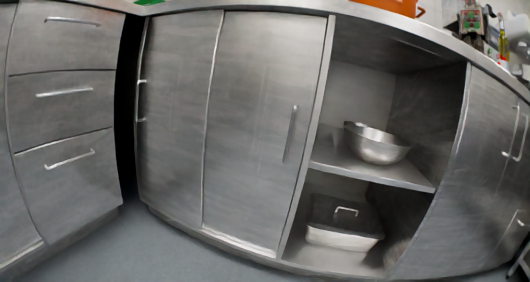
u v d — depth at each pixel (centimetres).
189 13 51.8
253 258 67.8
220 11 49.1
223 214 62.9
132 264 49.5
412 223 48.2
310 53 46.5
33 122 26.0
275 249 60.1
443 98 45.5
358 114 105.7
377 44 54.1
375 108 102.2
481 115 32.8
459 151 37.0
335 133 92.1
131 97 128.6
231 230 63.5
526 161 24.3
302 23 45.5
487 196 33.8
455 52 32.0
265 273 63.0
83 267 36.0
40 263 22.0
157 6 52.4
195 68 54.3
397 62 67.3
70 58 34.9
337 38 61.2
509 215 28.6
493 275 30.2
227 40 51.7
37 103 26.7
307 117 49.7
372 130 69.3
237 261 66.9
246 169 57.1
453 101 39.6
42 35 22.2
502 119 29.3
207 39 51.7
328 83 107.4
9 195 16.1
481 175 34.6
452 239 39.8
